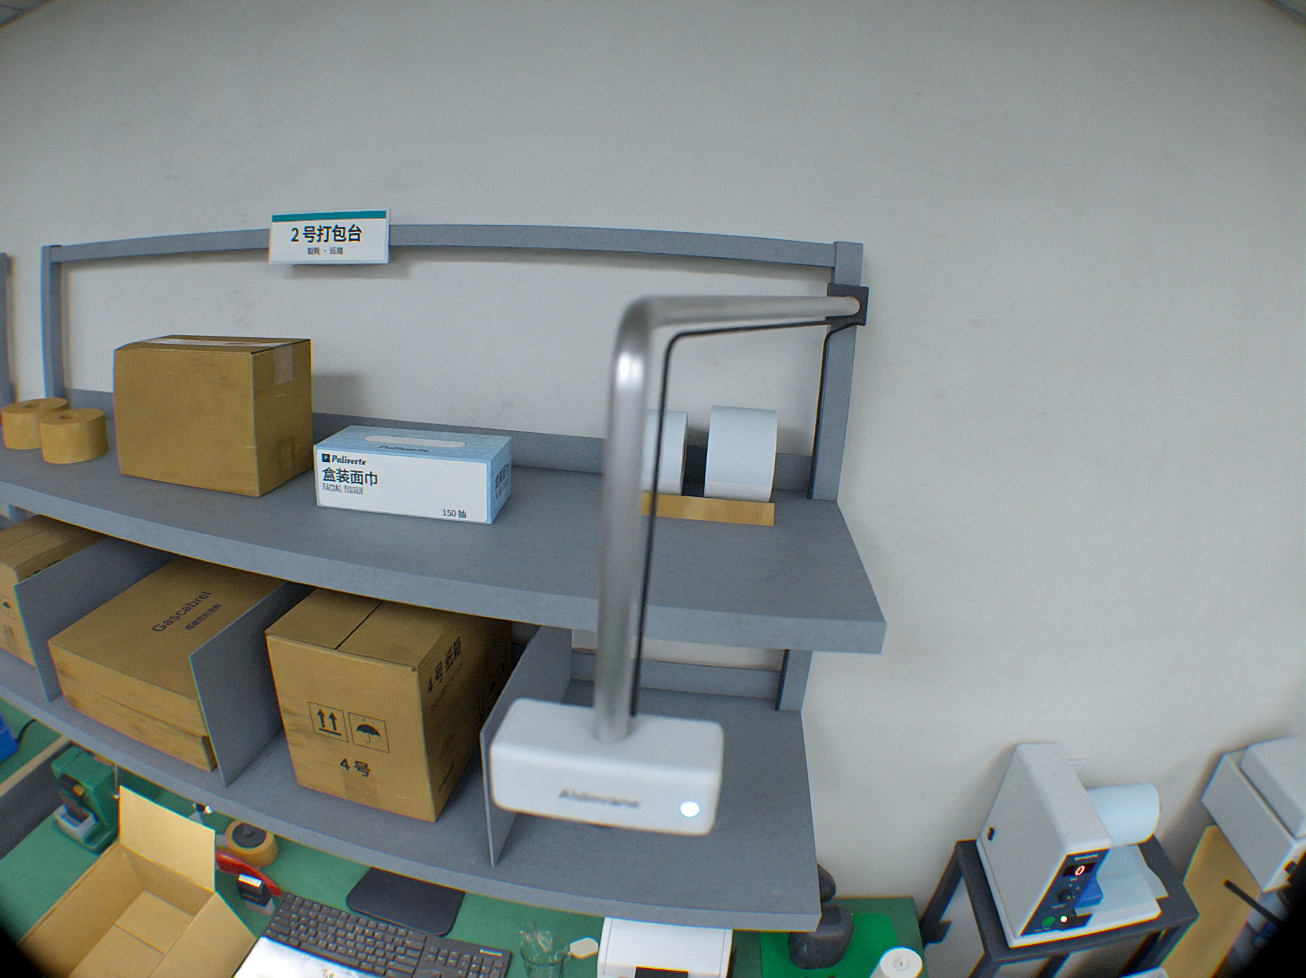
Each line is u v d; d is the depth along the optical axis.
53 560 0.879
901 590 1.037
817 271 0.960
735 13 0.897
